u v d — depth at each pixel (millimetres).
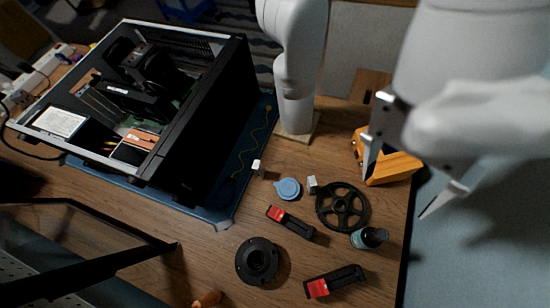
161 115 543
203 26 2239
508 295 229
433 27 108
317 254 446
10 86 731
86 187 573
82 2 2607
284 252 454
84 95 523
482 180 318
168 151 356
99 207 543
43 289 246
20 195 583
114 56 549
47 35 1487
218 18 2215
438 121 93
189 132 391
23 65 741
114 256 374
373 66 1137
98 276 298
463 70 106
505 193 272
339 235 458
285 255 452
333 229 456
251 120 615
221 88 450
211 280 445
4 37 1317
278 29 297
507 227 255
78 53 848
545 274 202
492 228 275
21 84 743
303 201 499
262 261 434
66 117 446
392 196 484
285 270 439
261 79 1817
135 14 2486
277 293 423
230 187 530
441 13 102
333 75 1287
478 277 273
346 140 558
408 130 108
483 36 95
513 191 262
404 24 909
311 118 528
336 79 1306
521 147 91
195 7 2009
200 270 455
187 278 451
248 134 594
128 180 354
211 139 470
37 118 454
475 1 90
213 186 536
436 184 442
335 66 1224
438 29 106
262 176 524
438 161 163
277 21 291
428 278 373
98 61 538
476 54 100
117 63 576
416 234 460
